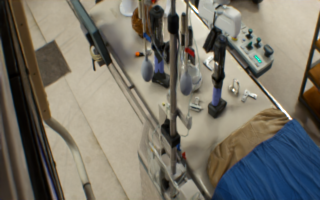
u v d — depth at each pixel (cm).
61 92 304.4
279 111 177.6
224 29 162.0
